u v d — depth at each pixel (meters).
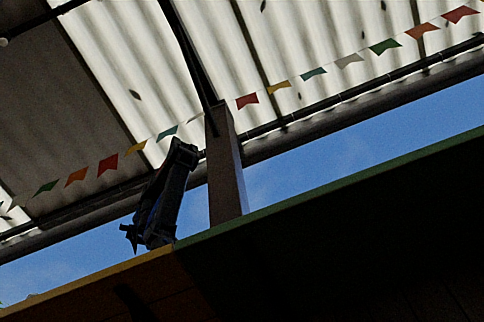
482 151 0.868
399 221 0.955
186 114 2.796
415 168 0.877
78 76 2.616
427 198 0.925
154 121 2.782
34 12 2.412
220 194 1.732
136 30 2.493
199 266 0.977
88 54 2.540
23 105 2.651
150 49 2.561
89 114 2.714
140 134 2.840
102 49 2.508
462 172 0.894
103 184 3.018
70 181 2.395
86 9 2.397
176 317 1.067
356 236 0.969
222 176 1.834
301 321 1.134
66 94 2.660
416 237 0.987
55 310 1.012
